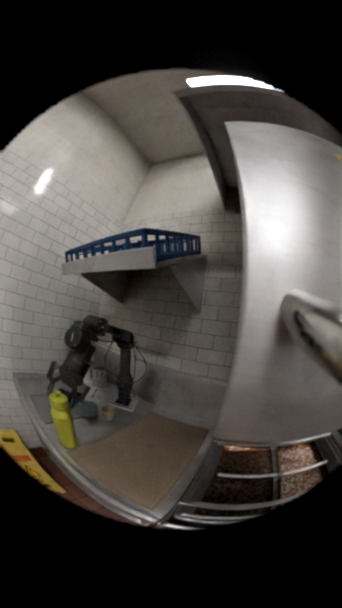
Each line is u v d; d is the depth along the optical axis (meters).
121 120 0.634
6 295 0.424
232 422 0.076
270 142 0.107
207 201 0.960
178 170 1.184
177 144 1.060
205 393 0.693
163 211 1.092
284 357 0.075
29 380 0.465
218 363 0.728
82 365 0.334
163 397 0.768
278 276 0.087
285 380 0.071
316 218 0.078
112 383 0.919
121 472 0.202
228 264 0.815
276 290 0.086
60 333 0.795
